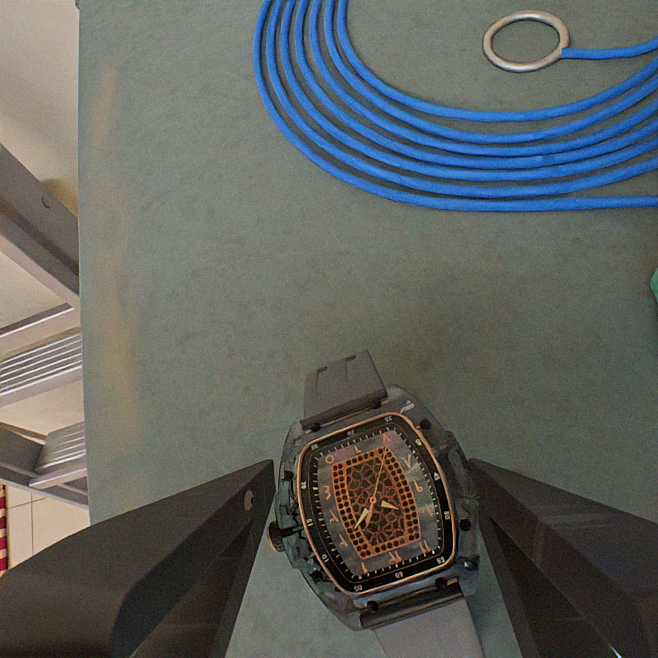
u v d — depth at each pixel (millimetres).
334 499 126
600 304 177
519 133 205
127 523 93
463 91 225
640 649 62
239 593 115
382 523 121
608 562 73
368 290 202
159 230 242
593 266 182
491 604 153
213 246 230
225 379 204
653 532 82
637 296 174
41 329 542
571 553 80
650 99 200
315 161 228
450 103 224
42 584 70
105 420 212
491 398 175
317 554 118
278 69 261
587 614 75
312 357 198
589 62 214
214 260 227
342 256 211
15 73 425
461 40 236
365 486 125
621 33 215
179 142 260
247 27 280
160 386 211
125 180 260
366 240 210
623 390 165
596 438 162
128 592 70
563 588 83
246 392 200
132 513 98
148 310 227
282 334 205
